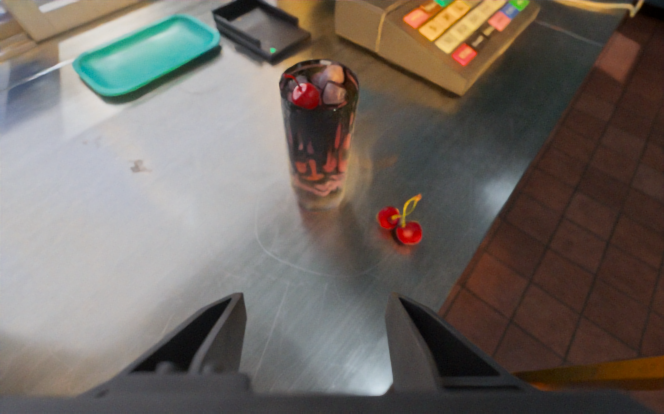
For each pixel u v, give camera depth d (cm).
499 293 124.4
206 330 10.5
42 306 29.1
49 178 36.8
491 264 130.8
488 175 39.1
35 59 48.6
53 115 42.3
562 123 178.4
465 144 41.8
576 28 58.5
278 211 35.4
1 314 28.6
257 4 56.6
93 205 35.0
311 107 23.0
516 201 148.4
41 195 35.5
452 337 9.6
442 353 10.2
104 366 26.7
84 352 27.2
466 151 41.1
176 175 37.6
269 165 38.8
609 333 117.7
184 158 39.0
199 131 41.5
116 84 45.6
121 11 56.7
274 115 43.6
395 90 47.3
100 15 54.9
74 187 36.2
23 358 26.8
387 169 39.1
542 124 44.3
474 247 33.7
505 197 37.4
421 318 10.6
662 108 187.9
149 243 32.8
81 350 27.3
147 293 30.0
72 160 38.3
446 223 35.2
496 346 113.9
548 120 44.8
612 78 202.2
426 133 42.7
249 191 36.7
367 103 45.5
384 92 47.0
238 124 42.5
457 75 44.5
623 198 151.2
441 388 7.1
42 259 31.5
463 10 50.1
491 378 8.3
